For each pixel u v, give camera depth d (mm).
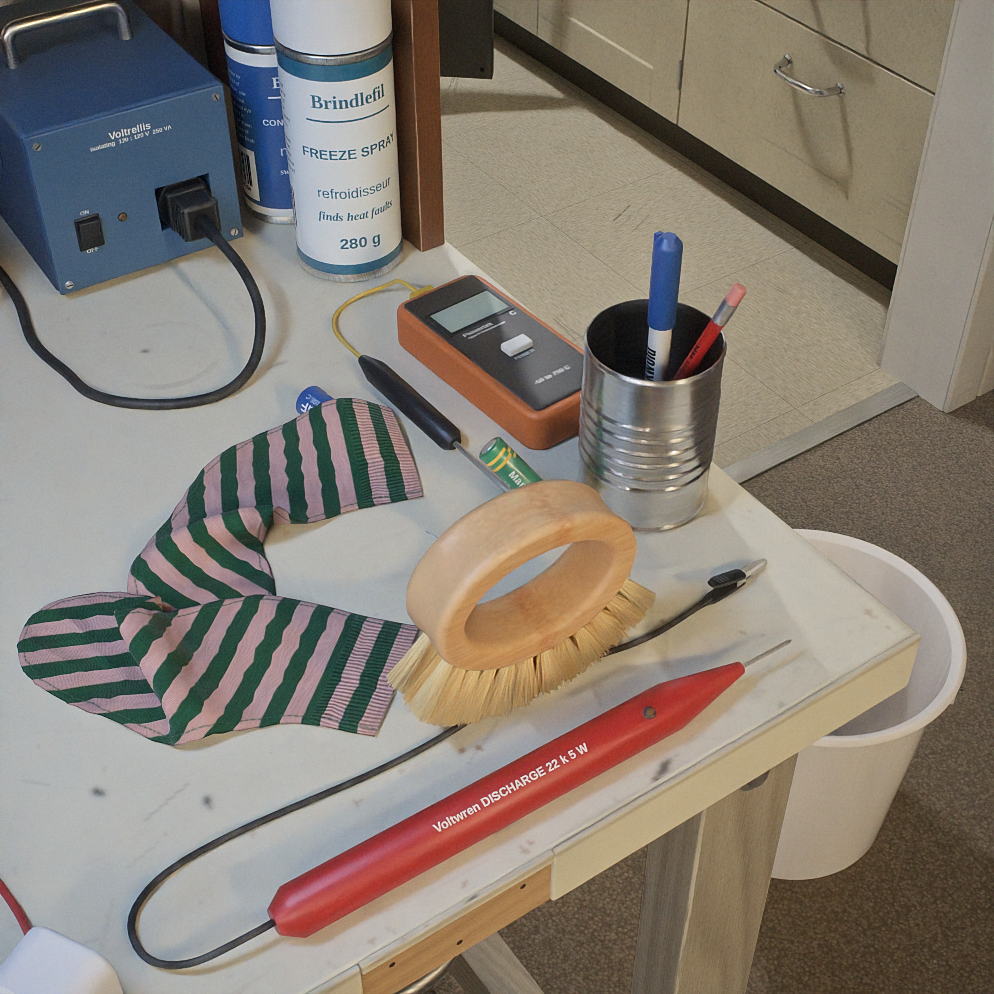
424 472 767
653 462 701
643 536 732
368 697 653
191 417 799
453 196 2492
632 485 713
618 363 739
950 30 1803
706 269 2332
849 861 1513
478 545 582
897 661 684
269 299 881
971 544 1877
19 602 698
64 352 842
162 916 575
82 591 703
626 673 667
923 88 1993
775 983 1429
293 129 836
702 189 2510
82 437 787
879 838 1551
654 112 2614
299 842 600
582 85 2765
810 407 2079
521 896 606
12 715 648
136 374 827
